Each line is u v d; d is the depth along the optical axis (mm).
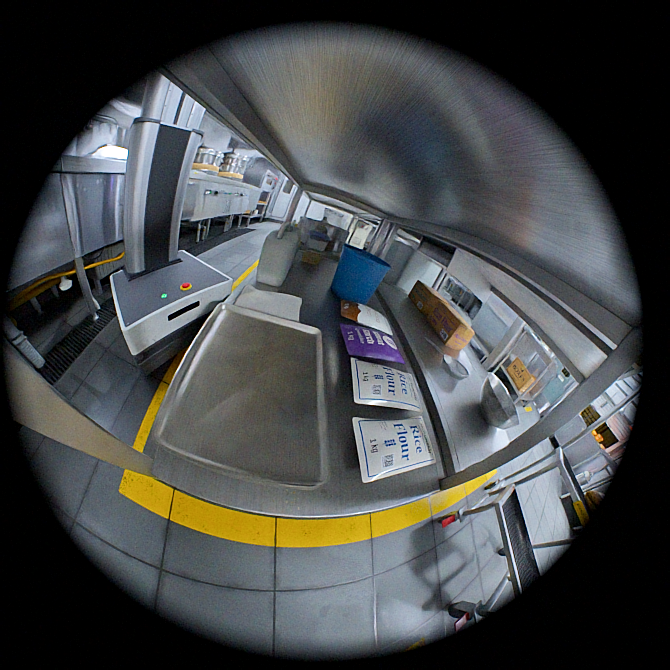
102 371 308
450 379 727
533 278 186
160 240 454
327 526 322
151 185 248
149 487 198
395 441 336
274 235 636
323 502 241
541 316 352
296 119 142
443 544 246
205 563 116
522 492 384
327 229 1380
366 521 351
